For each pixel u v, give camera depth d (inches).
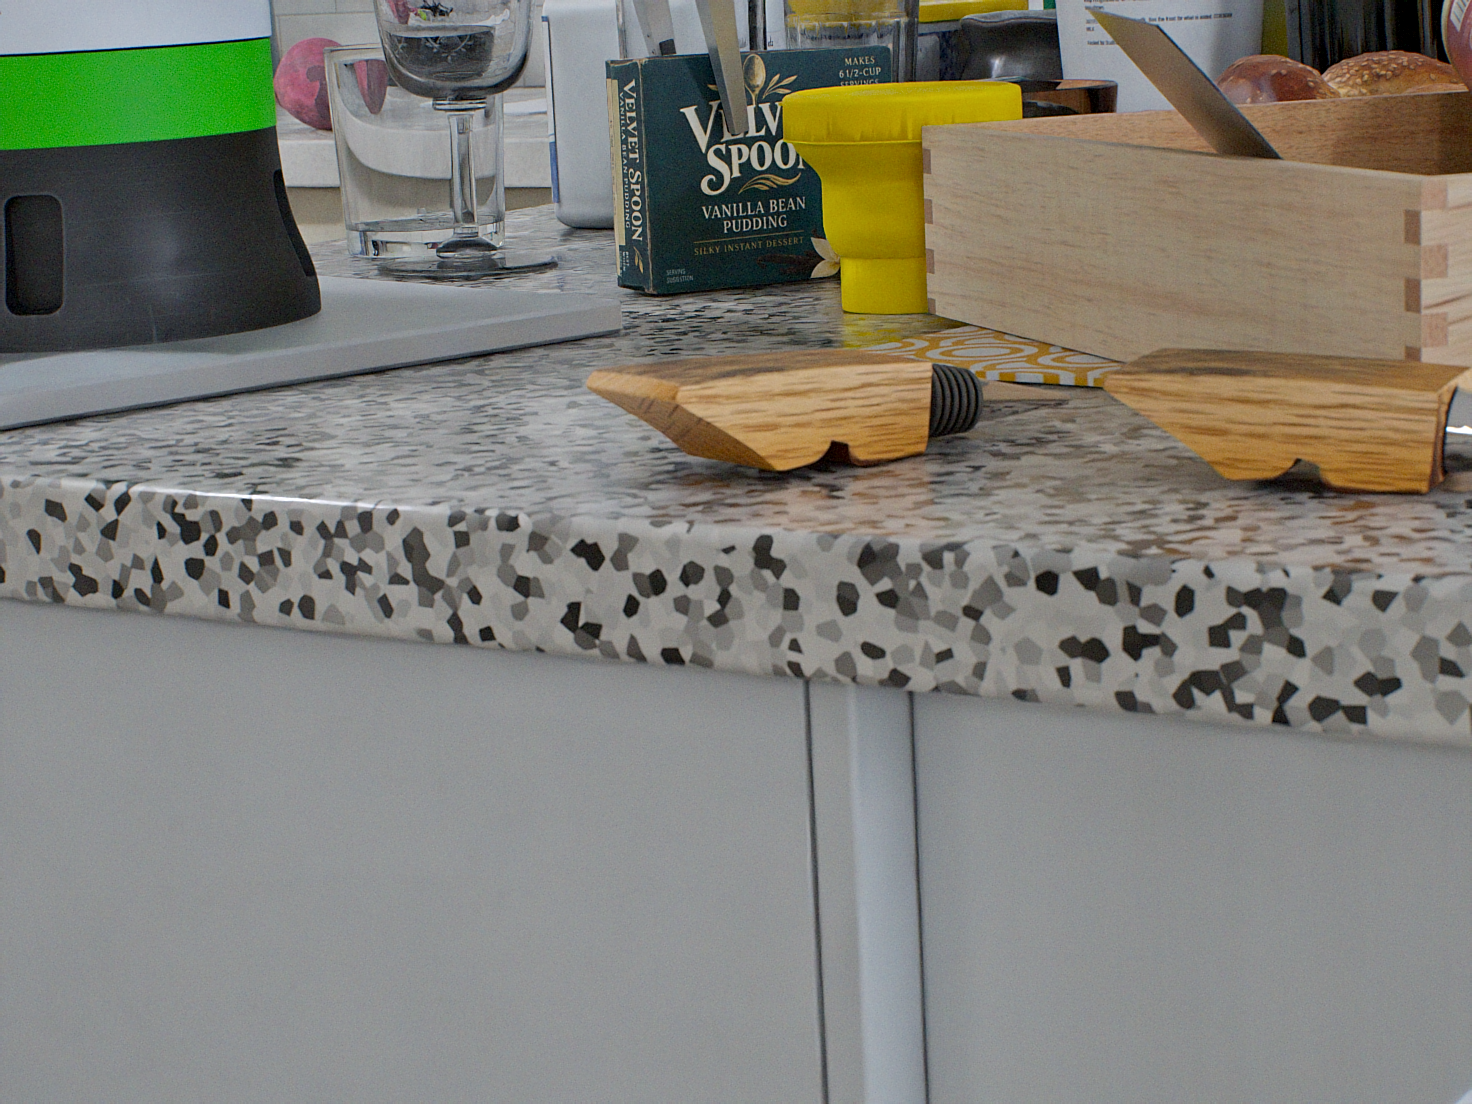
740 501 30.18
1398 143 44.19
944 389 32.78
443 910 32.64
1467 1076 27.77
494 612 30.51
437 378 39.77
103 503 33.12
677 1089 31.39
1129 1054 29.62
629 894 31.26
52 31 40.26
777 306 45.49
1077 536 27.67
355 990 33.53
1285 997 28.61
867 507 29.54
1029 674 27.38
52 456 35.06
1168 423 29.56
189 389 38.75
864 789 29.66
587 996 31.80
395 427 35.91
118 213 40.81
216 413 37.71
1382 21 54.73
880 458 31.85
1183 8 57.04
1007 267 39.94
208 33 41.28
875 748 29.78
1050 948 29.87
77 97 40.48
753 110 47.62
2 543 34.06
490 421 36.00
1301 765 28.09
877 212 43.42
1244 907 28.66
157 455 34.76
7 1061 36.77
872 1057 30.11
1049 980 29.94
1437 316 30.71
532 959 32.11
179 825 34.51
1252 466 29.31
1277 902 28.47
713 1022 30.99
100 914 35.45
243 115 42.00
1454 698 25.27
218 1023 34.75
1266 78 48.52
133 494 32.88
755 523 29.03
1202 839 28.77
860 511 29.36
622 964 31.48
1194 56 57.30
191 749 34.19
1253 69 48.89
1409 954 27.86
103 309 40.64
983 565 27.42
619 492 31.00
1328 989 28.35
